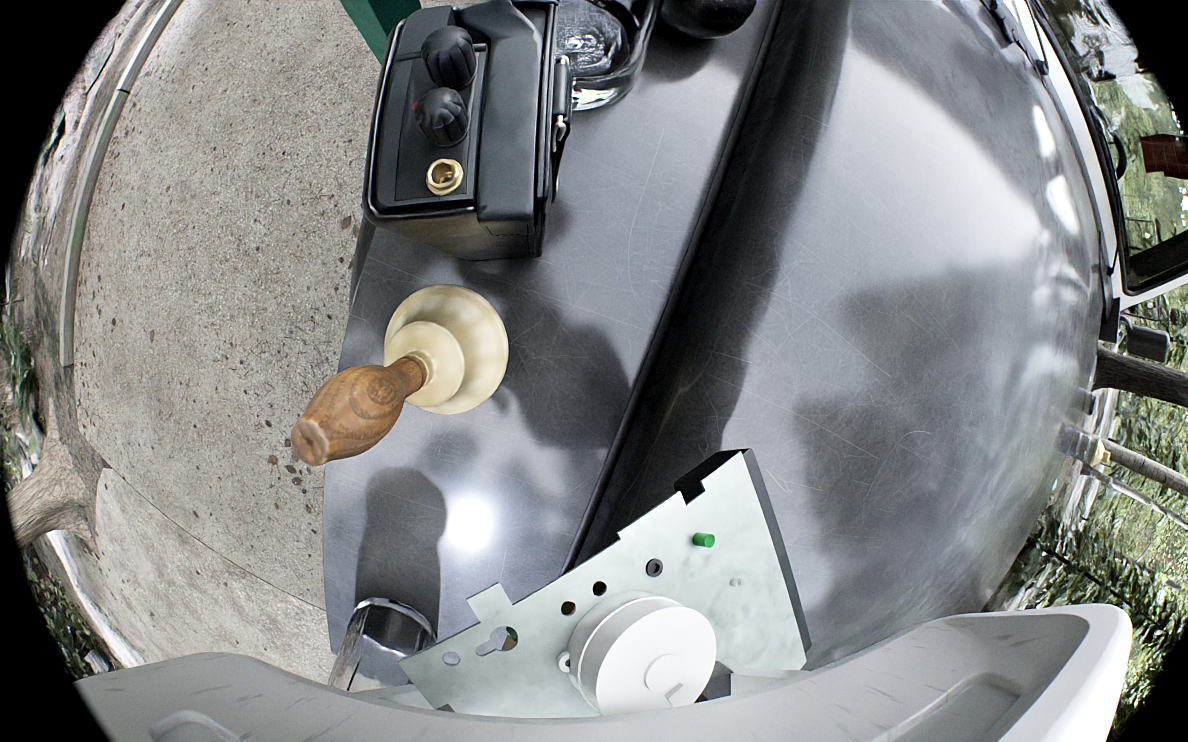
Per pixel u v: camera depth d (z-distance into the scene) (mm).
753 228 195
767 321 197
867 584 285
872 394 221
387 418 103
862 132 172
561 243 227
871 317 205
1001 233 211
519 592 275
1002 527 347
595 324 243
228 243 909
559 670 88
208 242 873
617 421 260
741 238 201
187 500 1027
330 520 230
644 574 108
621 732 51
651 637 84
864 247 192
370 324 212
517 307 230
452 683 73
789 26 190
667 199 234
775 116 188
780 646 132
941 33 150
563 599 94
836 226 186
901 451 242
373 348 215
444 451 239
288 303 1042
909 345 217
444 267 215
